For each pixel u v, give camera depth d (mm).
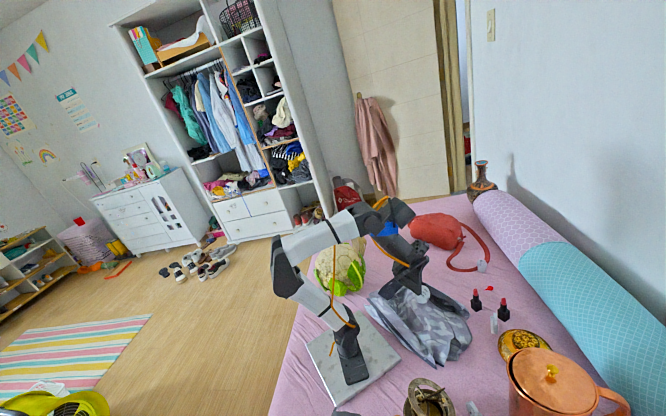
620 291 621
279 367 1485
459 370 699
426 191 2577
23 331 2694
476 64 1358
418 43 2006
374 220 621
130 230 3198
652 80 527
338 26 2111
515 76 1018
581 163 763
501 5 1019
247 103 2169
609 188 682
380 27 2029
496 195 1081
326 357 825
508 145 1183
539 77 876
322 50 2325
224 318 1968
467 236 1132
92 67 2720
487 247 1040
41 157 3385
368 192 2913
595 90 666
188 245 3329
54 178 3526
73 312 2725
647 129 556
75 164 3358
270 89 2272
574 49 708
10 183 3420
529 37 887
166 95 2426
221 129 2339
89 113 2978
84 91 2861
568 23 711
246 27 1973
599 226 741
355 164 2781
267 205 2610
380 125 2309
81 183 3494
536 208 1052
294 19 2247
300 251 616
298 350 895
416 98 2197
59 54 2708
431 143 2339
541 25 817
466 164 2936
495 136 1299
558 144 846
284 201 2609
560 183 874
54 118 3081
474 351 727
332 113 2569
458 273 974
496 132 1279
